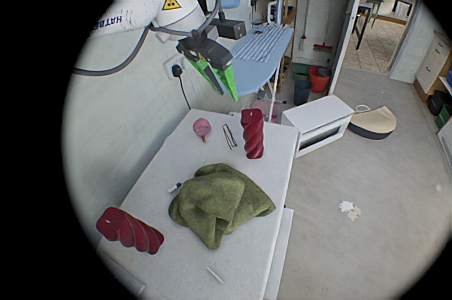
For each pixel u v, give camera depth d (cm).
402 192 148.7
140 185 60.7
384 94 244.4
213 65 33.1
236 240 50.5
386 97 239.8
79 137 46.7
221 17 31.4
